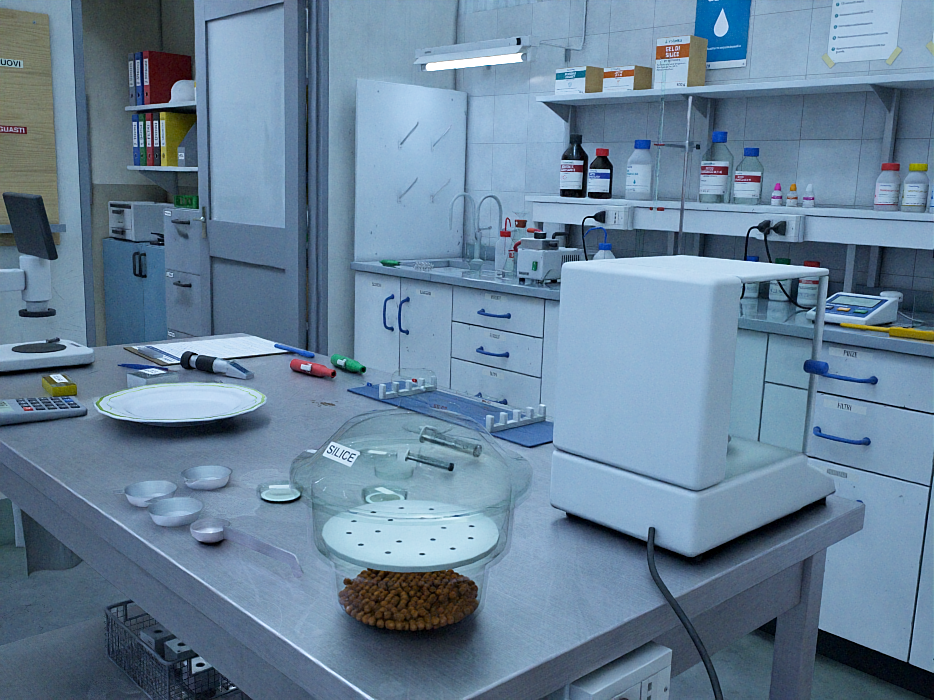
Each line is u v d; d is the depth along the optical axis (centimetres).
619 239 350.4
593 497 102.8
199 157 436.9
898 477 222.9
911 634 225.1
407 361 357.1
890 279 277.9
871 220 256.1
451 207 376.8
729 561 96.8
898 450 222.2
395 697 69.4
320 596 85.7
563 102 346.0
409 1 383.3
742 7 303.6
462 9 400.4
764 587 109.4
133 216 564.4
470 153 404.9
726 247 317.4
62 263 303.9
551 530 103.9
